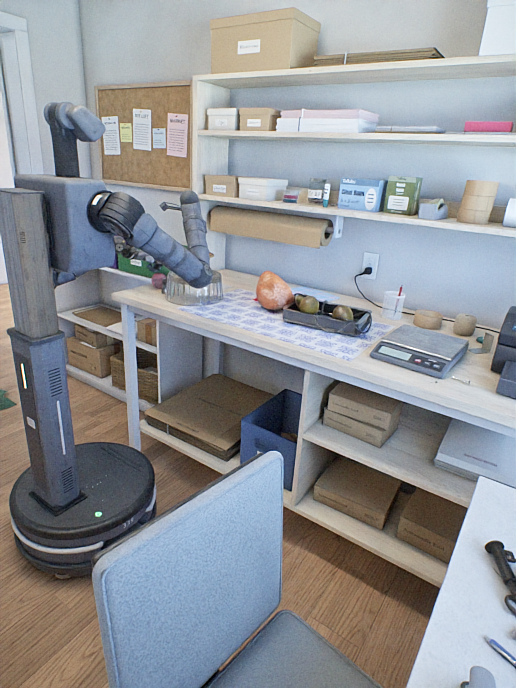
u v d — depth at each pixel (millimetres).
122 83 2555
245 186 2000
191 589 788
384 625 1527
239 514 840
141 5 2332
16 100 2491
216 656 890
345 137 1658
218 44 1860
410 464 1463
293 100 2005
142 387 2659
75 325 2974
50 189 1263
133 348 2010
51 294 1348
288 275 2276
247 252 2382
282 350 1470
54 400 1438
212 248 2333
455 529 1523
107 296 3133
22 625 1456
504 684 675
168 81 2339
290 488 1793
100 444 1956
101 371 2891
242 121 1918
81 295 3044
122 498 1657
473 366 1394
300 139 1899
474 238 1742
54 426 1464
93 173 2912
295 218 1948
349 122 1657
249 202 1977
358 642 1467
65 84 2636
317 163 2022
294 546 1822
